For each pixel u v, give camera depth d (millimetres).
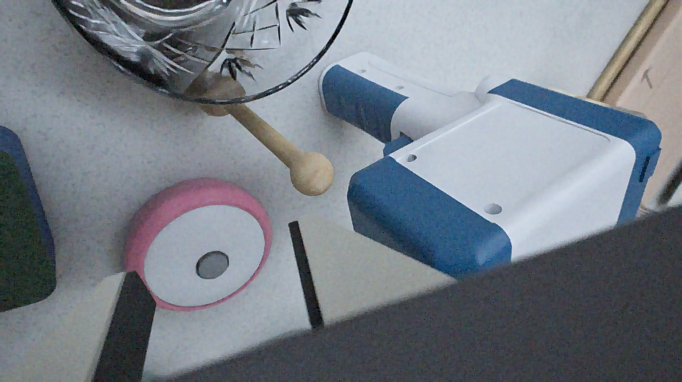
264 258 233
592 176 114
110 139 183
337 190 269
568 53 340
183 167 206
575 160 119
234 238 210
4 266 152
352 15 220
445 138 139
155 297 206
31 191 159
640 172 128
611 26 357
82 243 196
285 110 223
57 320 206
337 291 60
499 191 114
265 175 234
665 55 378
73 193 184
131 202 200
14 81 156
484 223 106
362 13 223
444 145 136
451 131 142
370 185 125
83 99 171
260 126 139
